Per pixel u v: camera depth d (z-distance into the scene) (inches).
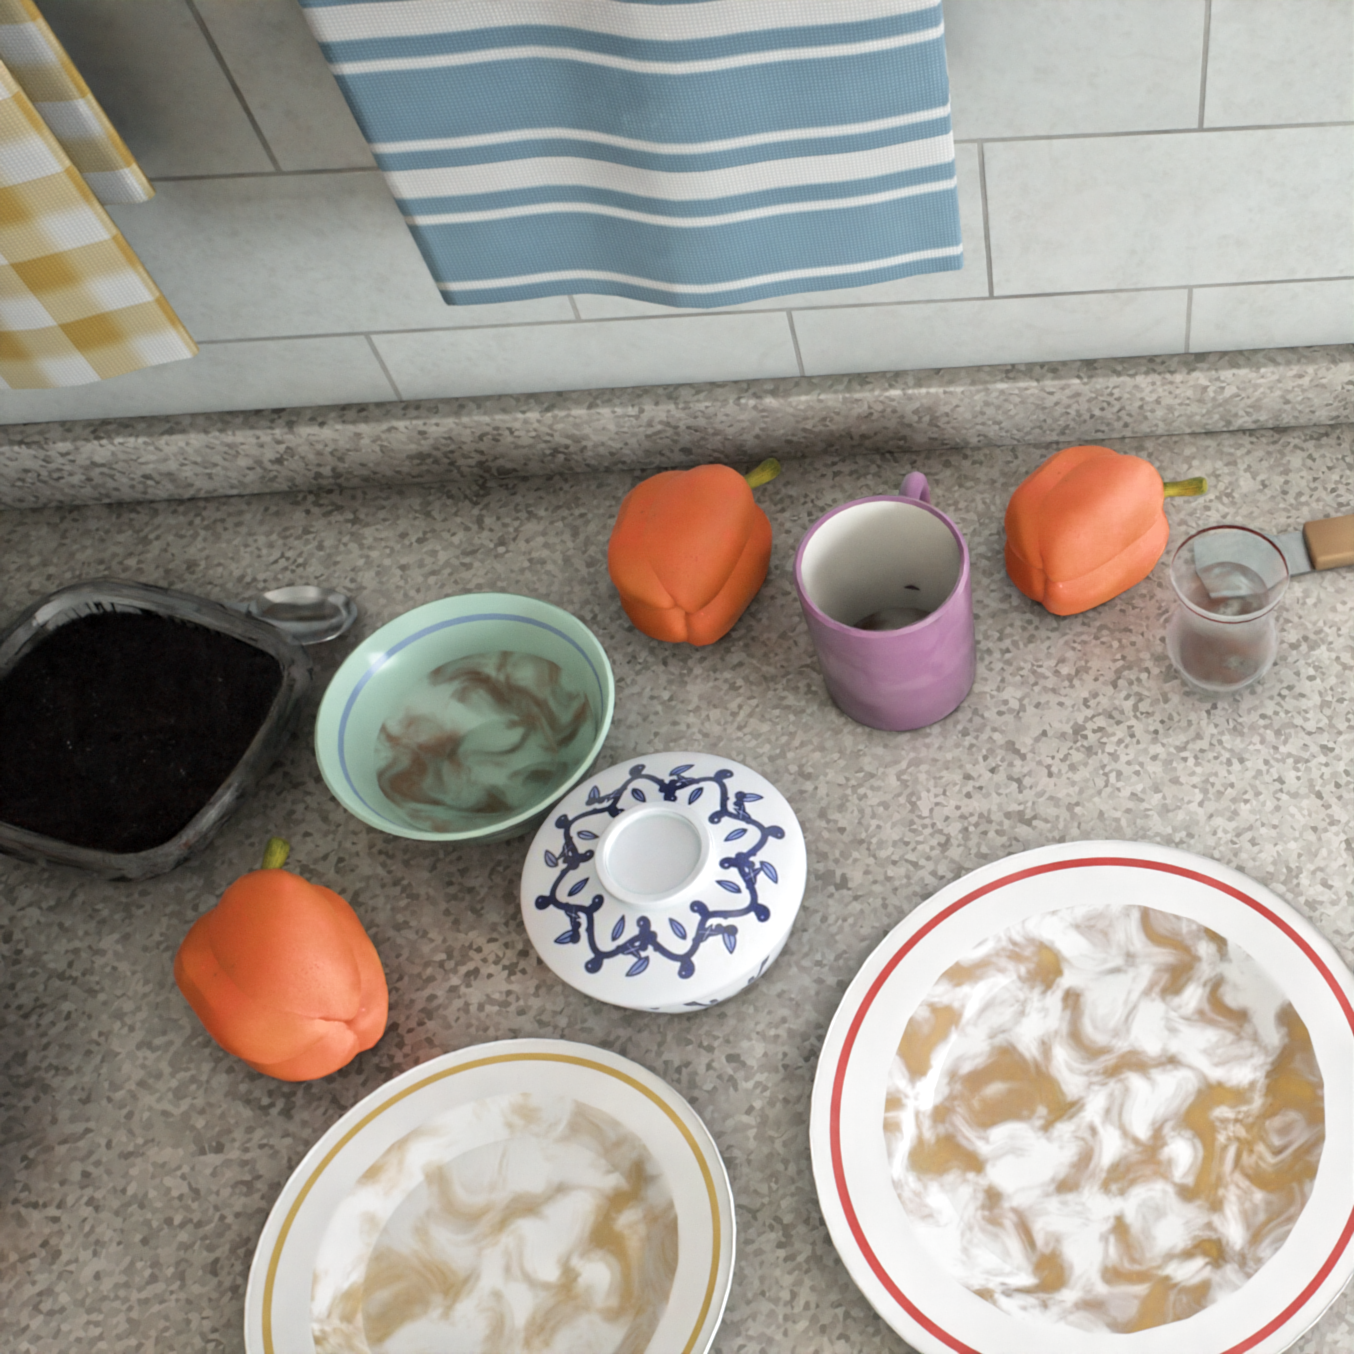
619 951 28.28
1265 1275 28.09
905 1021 29.96
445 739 32.63
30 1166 28.72
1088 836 32.70
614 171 26.63
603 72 25.02
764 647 34.45
